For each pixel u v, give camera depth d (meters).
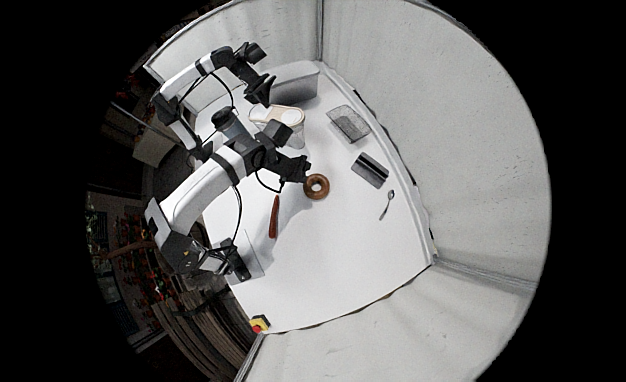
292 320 0.491
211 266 0.294
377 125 0.564
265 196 0.536
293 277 0.510
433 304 0.298
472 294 0.195
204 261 0.239
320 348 0.343
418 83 0.250
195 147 0.390
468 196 0.271
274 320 0.490
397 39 0.161
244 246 0.511
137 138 0.543
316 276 0.511
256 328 0.412
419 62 0.179
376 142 0.556
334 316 0.494
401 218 0.528
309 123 0.563
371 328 0.362
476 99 0.101
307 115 0.568
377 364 0.193
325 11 0.193
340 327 0.426
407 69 0.236
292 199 0.535
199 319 0.737
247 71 0.245
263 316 0.479
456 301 0.232
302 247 0.520
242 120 0.570
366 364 0.207
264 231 0.525
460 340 0.097
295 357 0.310
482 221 0.226
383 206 0.532
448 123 0.238
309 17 0.241
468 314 0.151
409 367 0.128
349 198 0.535
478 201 0.236
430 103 0.262
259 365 0.265
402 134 0.475
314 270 0.513
